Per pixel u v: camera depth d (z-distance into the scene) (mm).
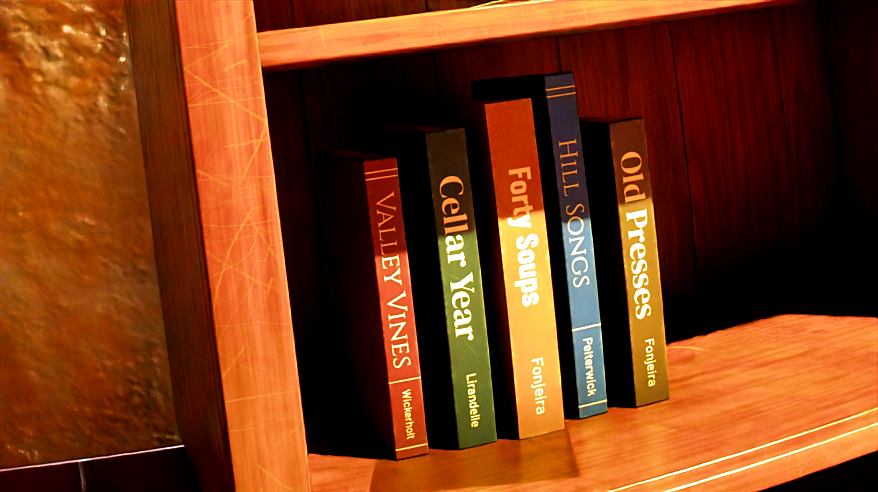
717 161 893
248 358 494
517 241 649
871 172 862
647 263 665
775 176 900
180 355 700
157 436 833
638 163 670
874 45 848
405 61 862
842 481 688
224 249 498
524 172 654
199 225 500
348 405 748
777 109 907
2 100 843
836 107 906
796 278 894
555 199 670
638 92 888
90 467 819
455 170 653
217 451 537
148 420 833
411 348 643
